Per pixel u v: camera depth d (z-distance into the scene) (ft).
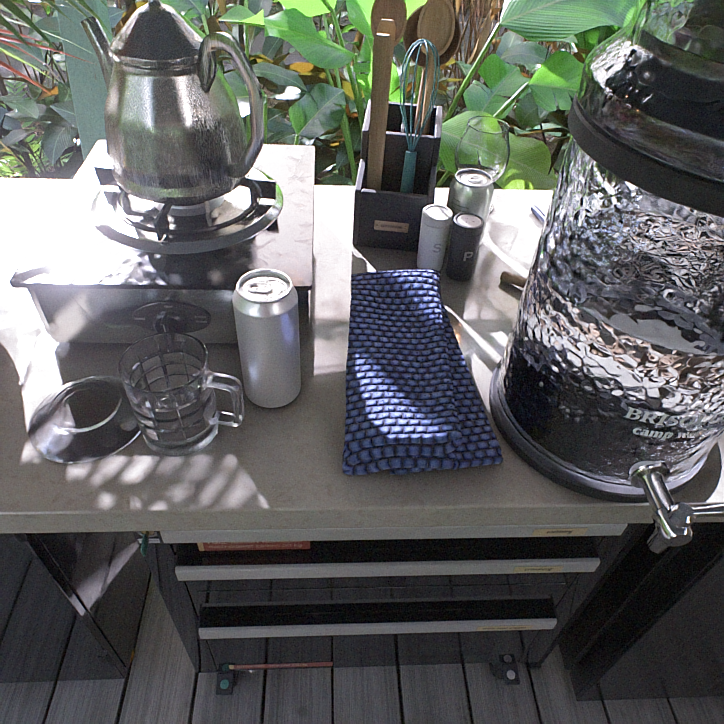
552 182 5.107
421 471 1.986
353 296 2.468
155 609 4.432
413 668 4.224
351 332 2.332
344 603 3.081
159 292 2.194
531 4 4.823
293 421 2.175
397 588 2.971
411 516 1.978
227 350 2.426
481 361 2.453
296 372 2.139
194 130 2.140
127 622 3.878
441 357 2.232
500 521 2.028
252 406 2.217
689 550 2.769
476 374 2.397
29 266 2.187
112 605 3.599
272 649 3.501
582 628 3.894
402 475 2.028
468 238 2.666
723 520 2.094
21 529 1.924
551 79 4.829
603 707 4.152
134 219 2.439
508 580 2.972
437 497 1.972
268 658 3.605
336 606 3.103
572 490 2.009
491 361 2.456
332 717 4.002
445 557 2.679
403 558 2.665
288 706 4.012
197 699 4.015
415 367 2.217
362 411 2.073
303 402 2.244
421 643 3.542
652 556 3.073
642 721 4.053
